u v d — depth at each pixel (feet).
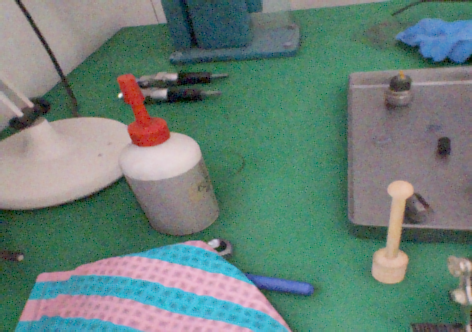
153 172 1.016
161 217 1.151
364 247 1.071
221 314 0.896
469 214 1.105
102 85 2.259
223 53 2.261
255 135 1.599
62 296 1.064
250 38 2.287
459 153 1.319
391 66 1.908
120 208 1.358
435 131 1.436
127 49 2.704
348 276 1.006
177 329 0.884
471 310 0.753
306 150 1.465
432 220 1.108
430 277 0.969
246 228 1.194
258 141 1.561
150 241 1.210
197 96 1.886
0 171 1.506
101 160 1.473
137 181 1.054
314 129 1.570
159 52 2.560
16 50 2.103
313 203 1.236
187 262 1.018
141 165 1.022
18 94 1.432
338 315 0.926
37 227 1.343
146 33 2.934
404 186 0.762
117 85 2.226
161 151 1.026
